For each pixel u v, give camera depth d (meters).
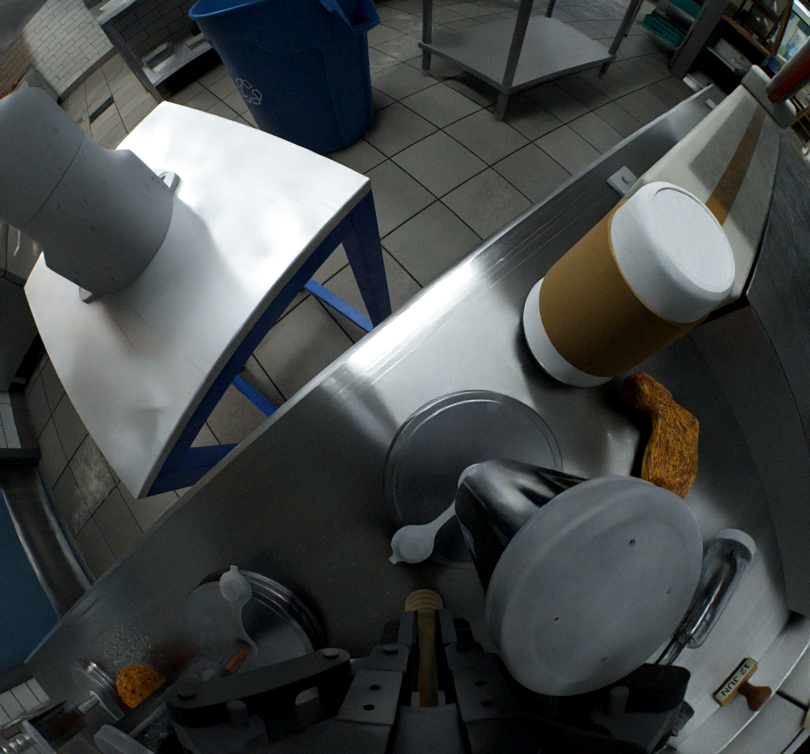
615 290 0.090
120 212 0.223
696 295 0.067
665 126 0.200
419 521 0.145
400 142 1.234
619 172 0.186
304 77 0.811
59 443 1.100
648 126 0.200
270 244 0.274
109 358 0.267
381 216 1.175
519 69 1.049
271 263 0.271
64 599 0.752
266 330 0.307
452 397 0.154
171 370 0.261
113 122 1.472
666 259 0.068
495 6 1.496
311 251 0.284
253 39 0.600
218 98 1.380
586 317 0.109
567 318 0.120
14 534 0.698
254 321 0.276
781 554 0.129
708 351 0.160
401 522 0.146
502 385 0.171
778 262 0.112
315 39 0.665
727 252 0.067
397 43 1.388
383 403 0.172
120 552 1.011
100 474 1.069
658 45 1.474
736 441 0.156
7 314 0.807
